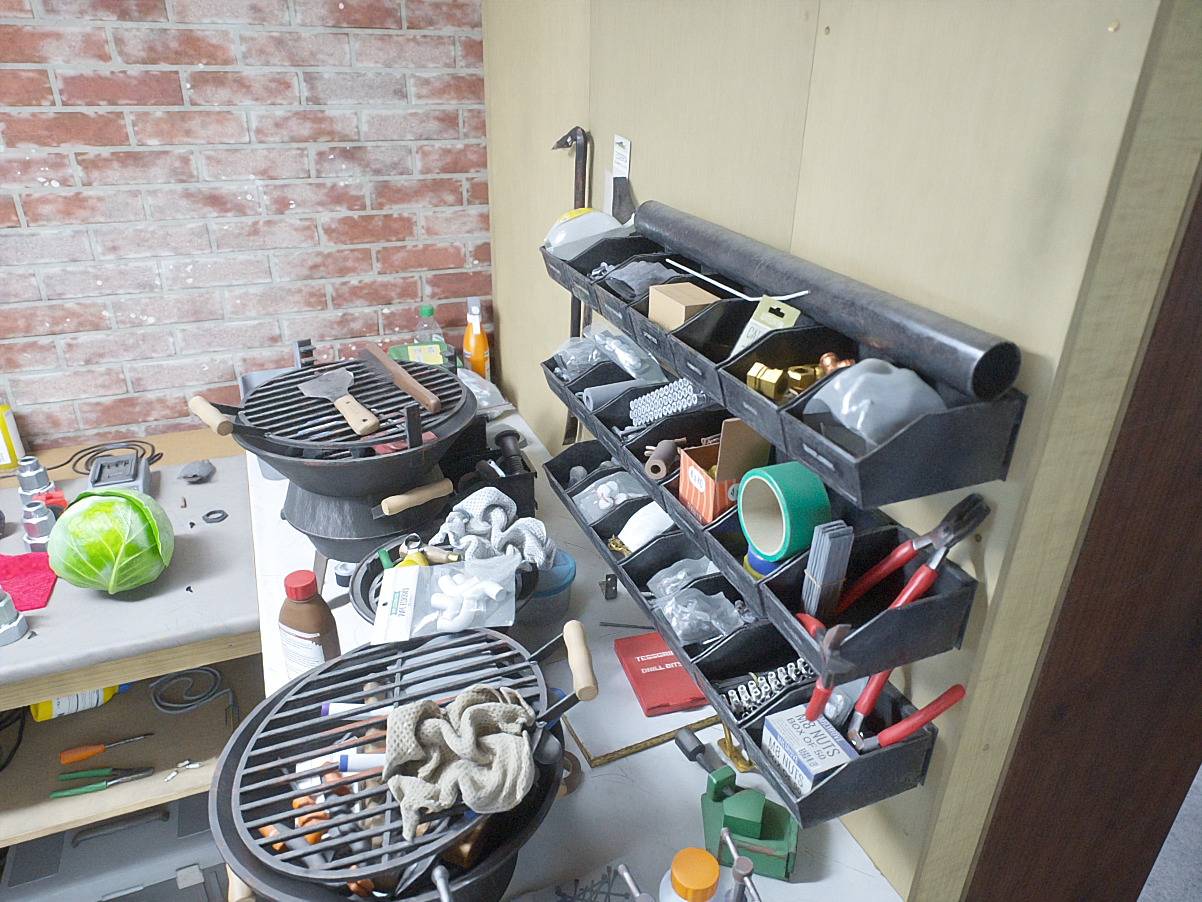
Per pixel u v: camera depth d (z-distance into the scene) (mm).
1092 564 766
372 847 796
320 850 758
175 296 1826
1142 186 585
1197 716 1004
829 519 779
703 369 813
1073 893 1085
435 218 1976
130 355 1840
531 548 1128
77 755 1497
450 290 2063
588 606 1361
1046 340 634
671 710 1128
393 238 1957
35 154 1624
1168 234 617
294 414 1194
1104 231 588
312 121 1788
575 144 1443
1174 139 578
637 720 1116
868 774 795
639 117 1203
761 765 832
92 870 1550
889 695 856
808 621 727
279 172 1805
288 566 1441
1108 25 553
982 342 626
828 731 825
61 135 1627
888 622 702
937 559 714
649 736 1091
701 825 988
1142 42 535
